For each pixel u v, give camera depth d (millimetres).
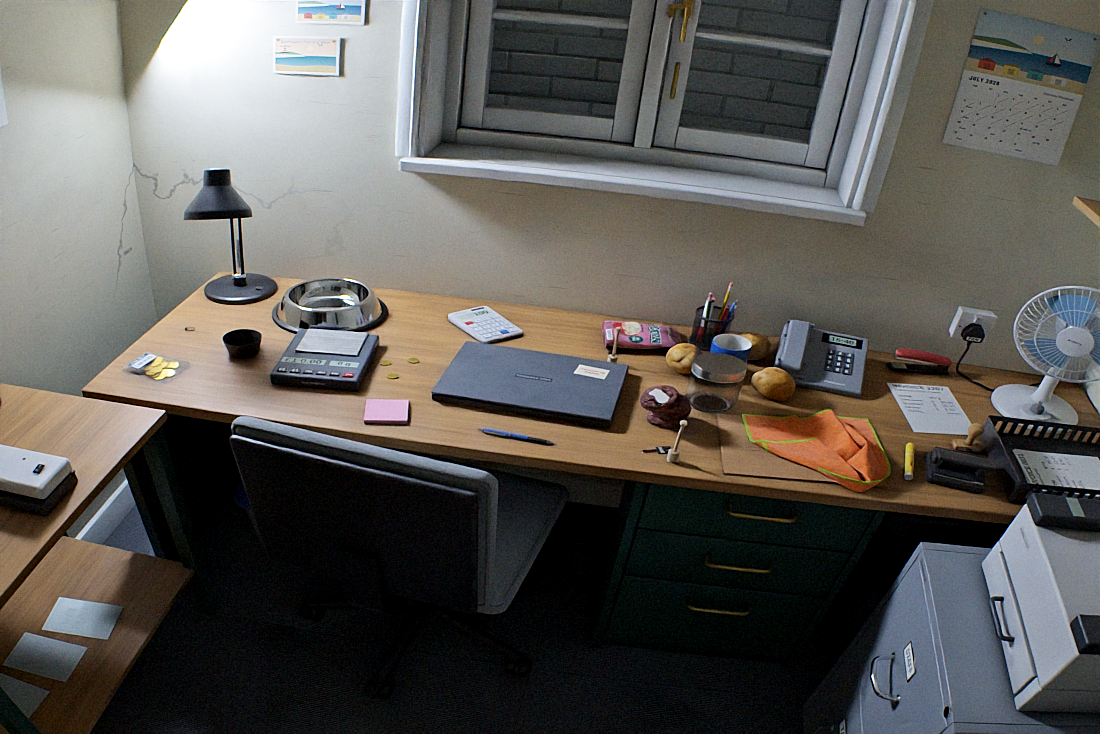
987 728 1090
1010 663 1183
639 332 1931
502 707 1837
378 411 1638
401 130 1820
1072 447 1710
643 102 1850
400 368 1796
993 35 1485
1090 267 1787
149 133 1907
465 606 1508
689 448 1624
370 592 1531
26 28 1417
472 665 1941
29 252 1665
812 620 1840
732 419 1713
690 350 1826
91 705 1488
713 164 1926
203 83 1804
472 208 1941
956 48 1523
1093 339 1604
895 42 1540
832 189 1909
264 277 2091
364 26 1676
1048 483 1584
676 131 1907
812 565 1713
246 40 1723
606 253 1971
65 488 1342
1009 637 1198
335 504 1384
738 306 2012
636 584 1825
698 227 1893
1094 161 1620
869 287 1924
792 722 1834
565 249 1979
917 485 1566
